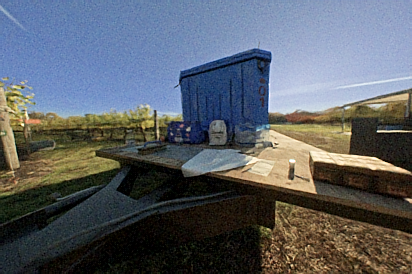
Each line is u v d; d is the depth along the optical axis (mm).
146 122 4041
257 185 331
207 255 499
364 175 270
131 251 284
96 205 326
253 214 377
